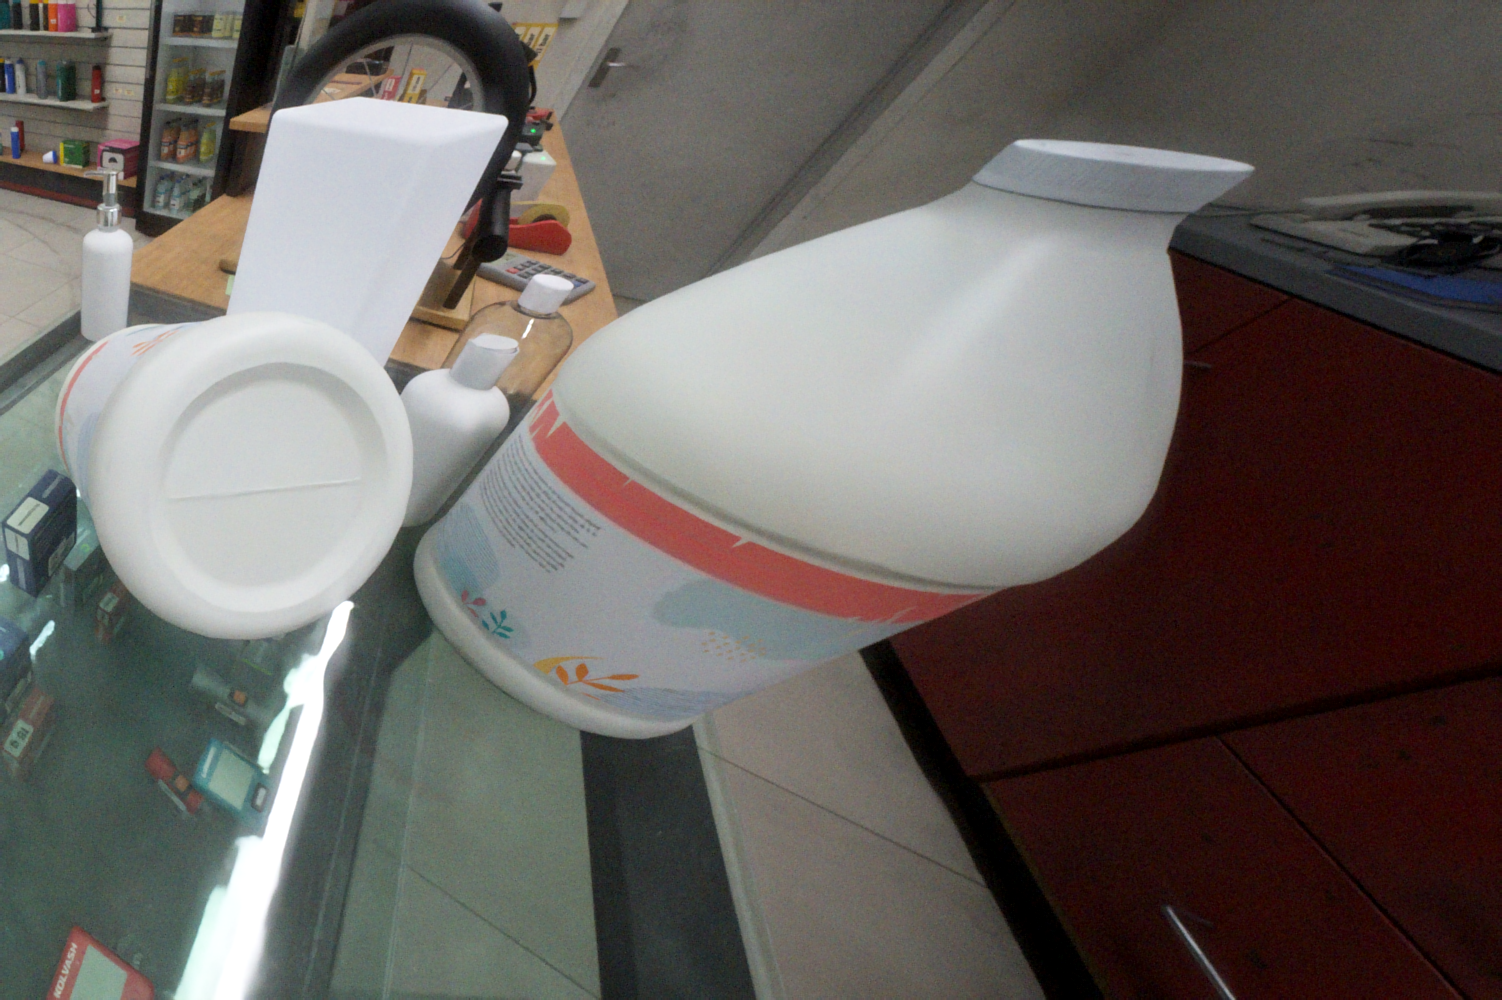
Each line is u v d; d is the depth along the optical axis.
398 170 0.318
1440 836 0.593
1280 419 0.811
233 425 0.208
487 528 0.290
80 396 0.298
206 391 0.198
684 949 0.230
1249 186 1.250
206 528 0.214
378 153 0.323
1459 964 0.559
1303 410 0.795
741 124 2.195
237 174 1.040
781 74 2.072
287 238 0.398
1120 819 0.792
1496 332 0.686
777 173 2.210
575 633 0.254
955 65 1.778
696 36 2.141
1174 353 0.147
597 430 0.227
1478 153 0.990
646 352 0.217
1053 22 1.647
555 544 0.250
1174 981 0.700
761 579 0.195
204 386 0.197
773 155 2.191
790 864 0.935
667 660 0.233
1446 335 0.715
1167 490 0.886
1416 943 0.585
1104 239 0.147
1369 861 0.621
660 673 0.239
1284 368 0.828
